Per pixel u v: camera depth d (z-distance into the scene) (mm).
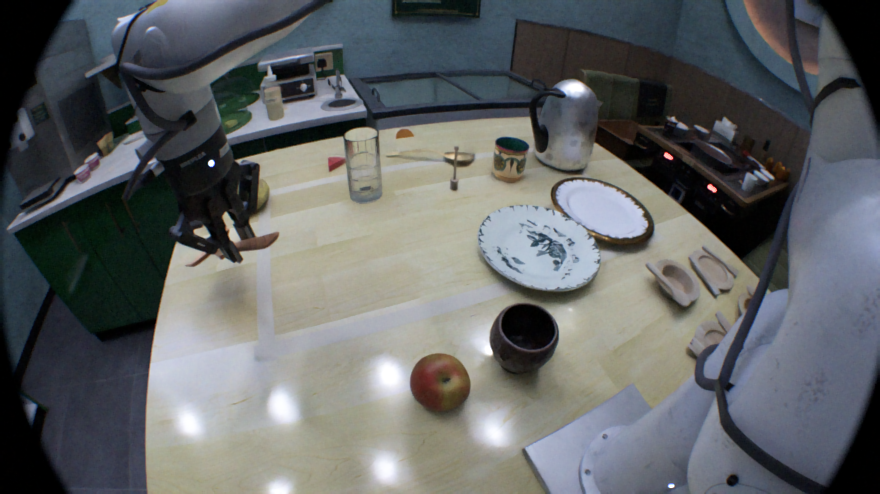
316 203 718
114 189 811
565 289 524
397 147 940
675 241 692
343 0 1277
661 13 1874
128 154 912
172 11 106
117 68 123
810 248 67
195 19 116
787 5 95
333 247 614
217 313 477
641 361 455
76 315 961
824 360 52
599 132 2067
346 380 421
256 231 638
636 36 1975
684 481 192
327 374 425
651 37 2018
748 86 1629
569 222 670
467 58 1740
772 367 75
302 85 1146
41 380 822
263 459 321
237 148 990
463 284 564
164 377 372
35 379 806
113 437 815
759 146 1705
